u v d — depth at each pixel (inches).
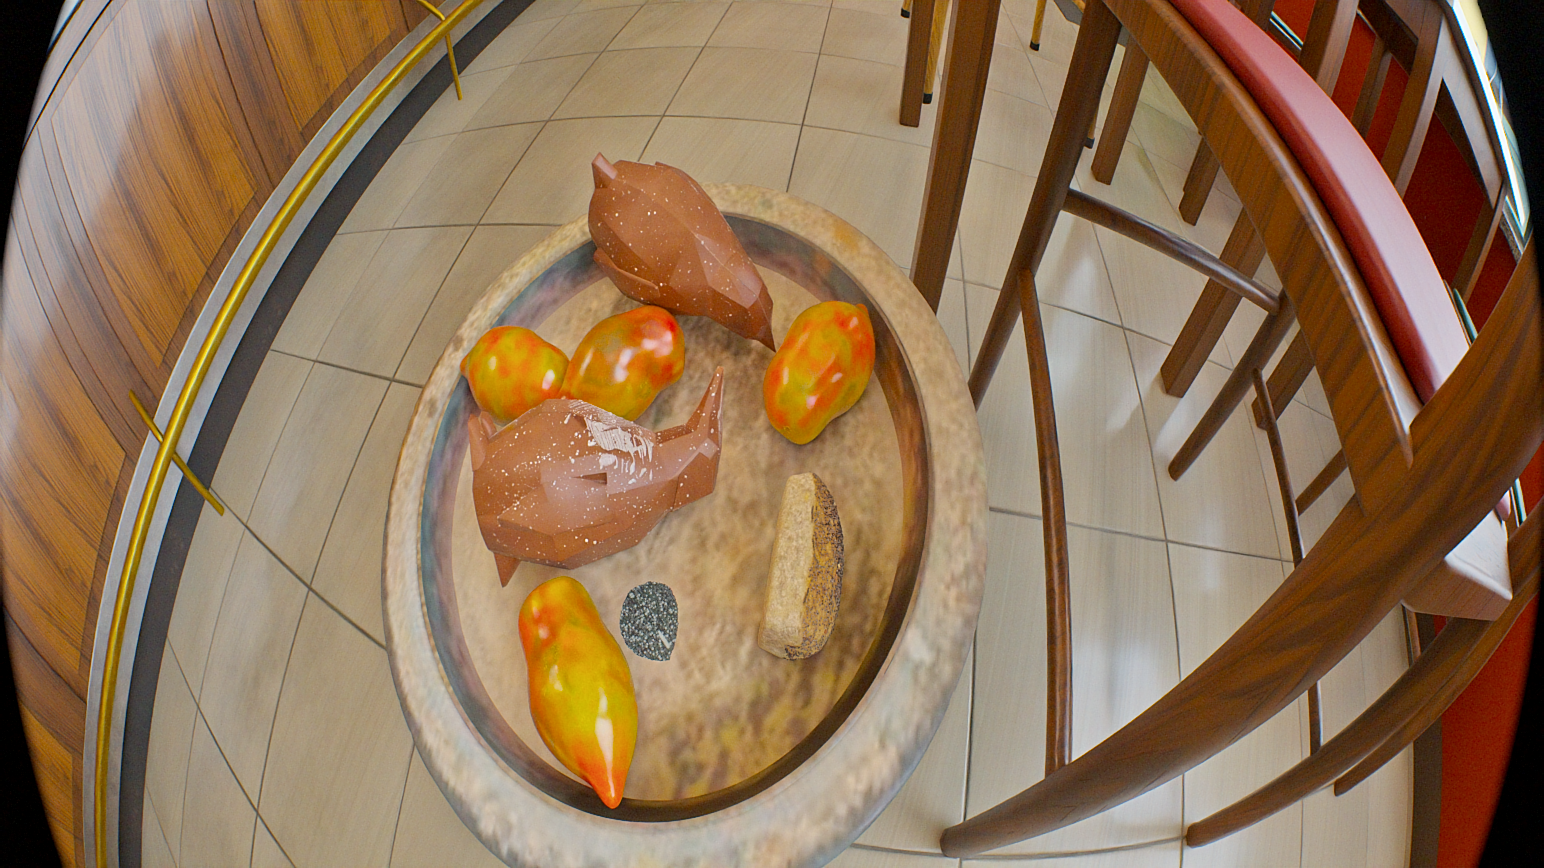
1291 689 3.34
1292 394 19.88
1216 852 12.79
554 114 39.33
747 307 13.43
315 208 30.58
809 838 8.63
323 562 20.29
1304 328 3.40
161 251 13.93
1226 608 18.02
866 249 15.89
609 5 53.06
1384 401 2.01
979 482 12.03
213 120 16.55
